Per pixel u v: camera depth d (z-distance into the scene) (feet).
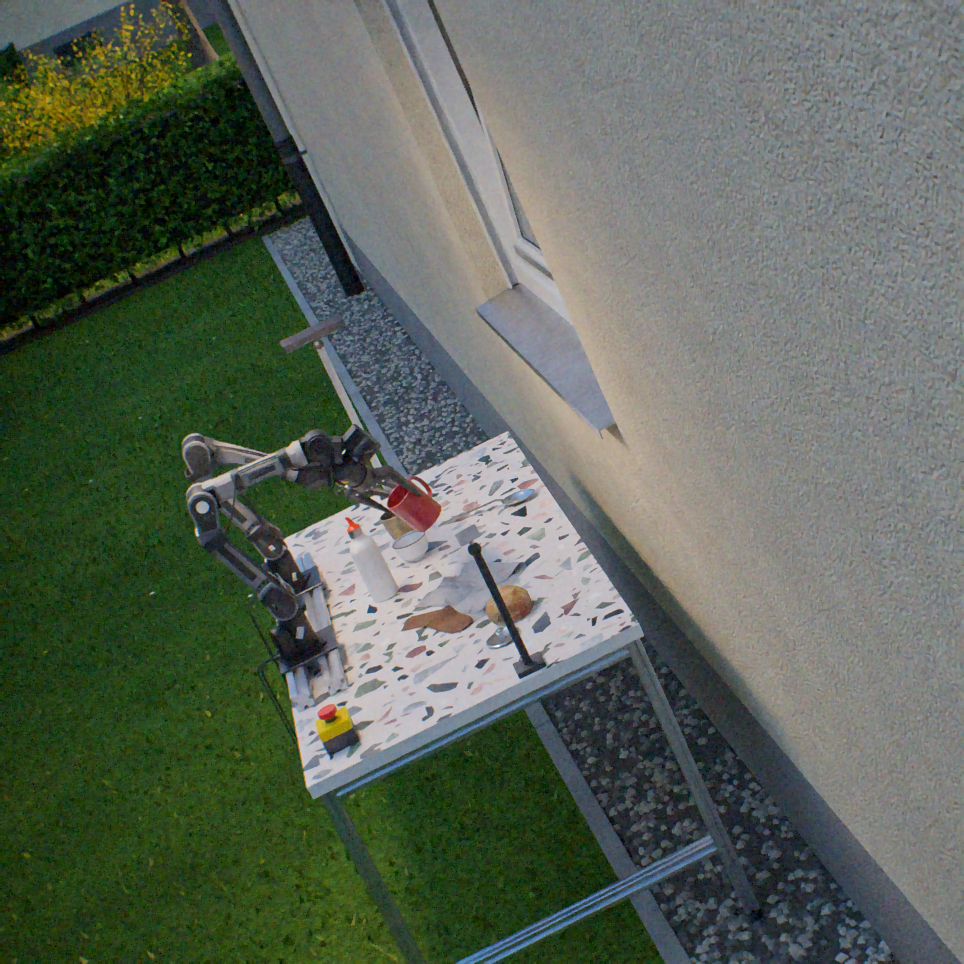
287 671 14.036
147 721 21.447
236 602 23.725
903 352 6.325
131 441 32.880
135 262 45.245
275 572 15.393
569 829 15.777
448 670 13.305
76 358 40.803
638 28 7.666
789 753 12.955
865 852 11.856
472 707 12.671
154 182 44.995
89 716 22.281
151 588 25.499
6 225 44.420
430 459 25.685
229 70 44.597
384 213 24.606
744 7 6.221
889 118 5.424
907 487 7.047
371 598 15.068
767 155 6.764
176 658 22.831
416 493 14.515
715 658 14.277
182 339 38.550
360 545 14.749
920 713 8.589
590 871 15.080
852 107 5.678
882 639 8.622
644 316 10.501
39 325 46.094
